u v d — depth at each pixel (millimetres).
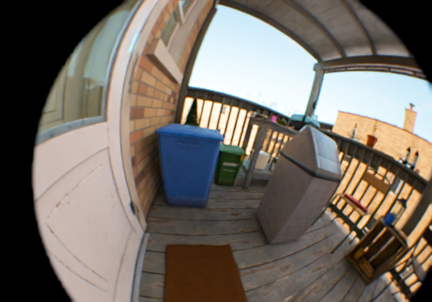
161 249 524
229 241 743
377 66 428
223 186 1361
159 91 598
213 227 815
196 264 524
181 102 1163
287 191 699
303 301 396
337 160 618
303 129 606
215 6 479
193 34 626
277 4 429
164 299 285
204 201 934
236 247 712
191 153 690
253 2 469
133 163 490
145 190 685
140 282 302
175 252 539
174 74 648
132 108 361
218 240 726
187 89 1115
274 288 483
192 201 895
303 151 601
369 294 283
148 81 403
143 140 573
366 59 499
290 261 672
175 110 1183
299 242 849
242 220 960
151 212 723
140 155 565
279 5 438
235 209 1064
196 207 945
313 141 550
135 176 528
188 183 797
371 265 536
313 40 898
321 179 562
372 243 659
